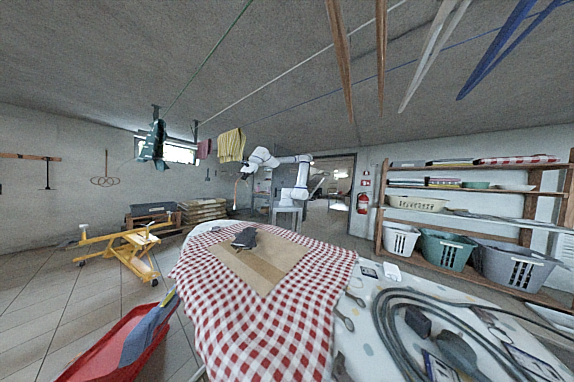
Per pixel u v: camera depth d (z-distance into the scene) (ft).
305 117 3.865
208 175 8.758
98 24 1.685
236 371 0.536
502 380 0.541
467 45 1.731
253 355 0.570
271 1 1.393
